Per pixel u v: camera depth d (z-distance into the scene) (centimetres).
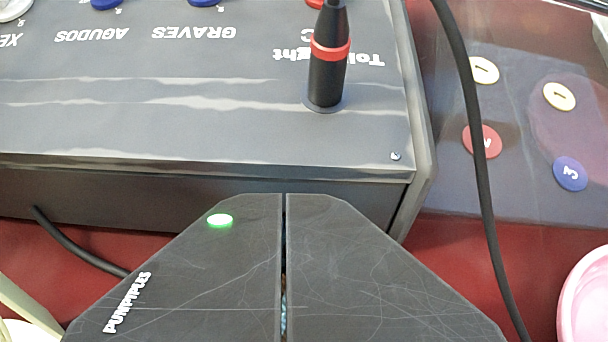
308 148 23.7
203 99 25.3
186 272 8.5
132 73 26.4
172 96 25.4
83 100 25.1
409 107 25.5
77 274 28.9
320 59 22.6
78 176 24.6
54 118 24.3
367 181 24.1
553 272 30.0
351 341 6.7
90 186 25.4
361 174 23.6
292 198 11.9
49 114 24.5
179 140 23.7
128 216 28.1
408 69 26.9
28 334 25.4
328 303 7.7
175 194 25.7
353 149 23.7
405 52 27.7
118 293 7.7
